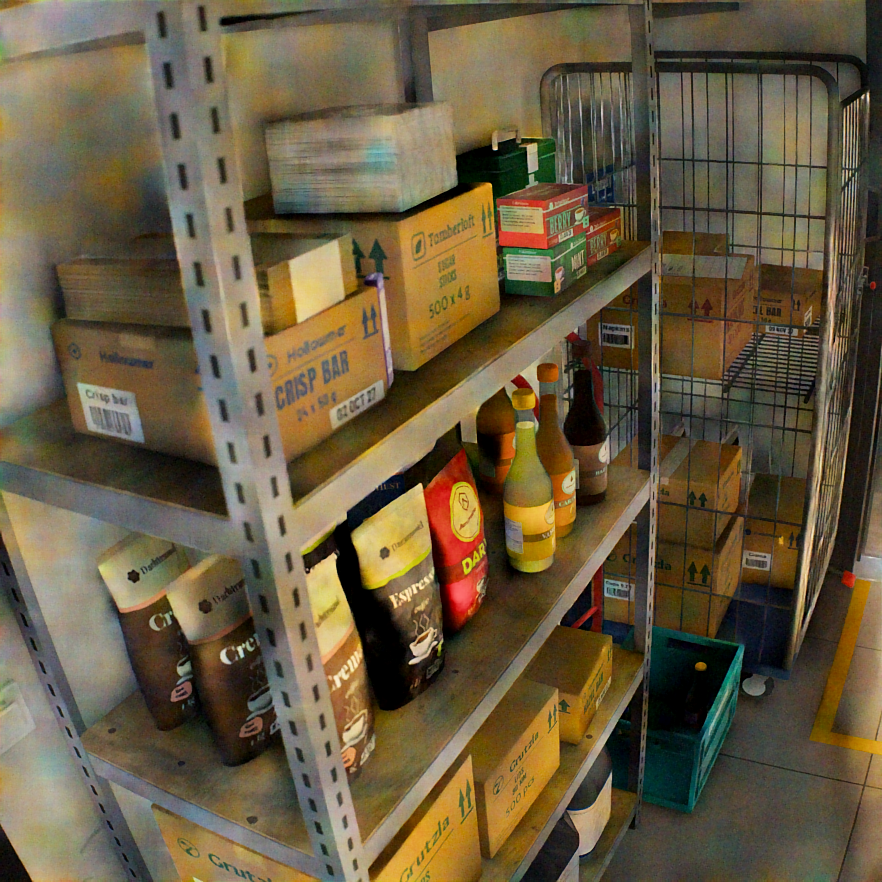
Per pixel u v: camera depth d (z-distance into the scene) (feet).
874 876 6.299
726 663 7.919
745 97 8.469
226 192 2.178
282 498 2.557
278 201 3.600
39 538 3.639
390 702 3.929
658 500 7.853
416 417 3.159
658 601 8.470
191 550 4.470
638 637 6.413
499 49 6.403
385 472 3.022
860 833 6.722
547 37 7.053
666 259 7.797
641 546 6.087
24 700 3.609
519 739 4.871
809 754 7.634
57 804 3.845
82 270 2.959
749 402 9.601
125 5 2.008
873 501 9.980
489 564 4.972
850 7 7.615
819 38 7.883
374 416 3.172
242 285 2.285
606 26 8.089
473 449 6.274
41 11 2.140
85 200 3.586
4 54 2.266
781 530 8.771
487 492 5.710
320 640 3.257
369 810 3.420
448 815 4.228
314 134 3.412
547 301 4.239
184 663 3.820
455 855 4.380
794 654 8.081
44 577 3.684
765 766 7.575
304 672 2.764
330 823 3.024
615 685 6.151
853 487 9.580
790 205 8.715
